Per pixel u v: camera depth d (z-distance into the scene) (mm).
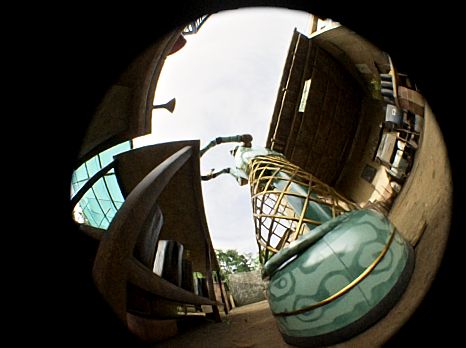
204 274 2452
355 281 74
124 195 342
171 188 514
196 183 565
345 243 116
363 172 3359
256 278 5599
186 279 371
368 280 64
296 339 64
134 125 87
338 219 176
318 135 2792
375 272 64
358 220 134
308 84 1421
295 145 2631
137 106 64
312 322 71
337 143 3182
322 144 3053
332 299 77
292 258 175
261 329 197
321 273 109
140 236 144
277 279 162
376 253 79
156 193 159
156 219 234
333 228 160
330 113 2377
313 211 381
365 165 3214
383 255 70
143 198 113
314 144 2935
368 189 3221
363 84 1299
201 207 670
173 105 238
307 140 2782
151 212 213
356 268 84
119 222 55
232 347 76
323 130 2722
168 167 211
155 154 367
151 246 176
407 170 785
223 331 202
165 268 237
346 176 4260
